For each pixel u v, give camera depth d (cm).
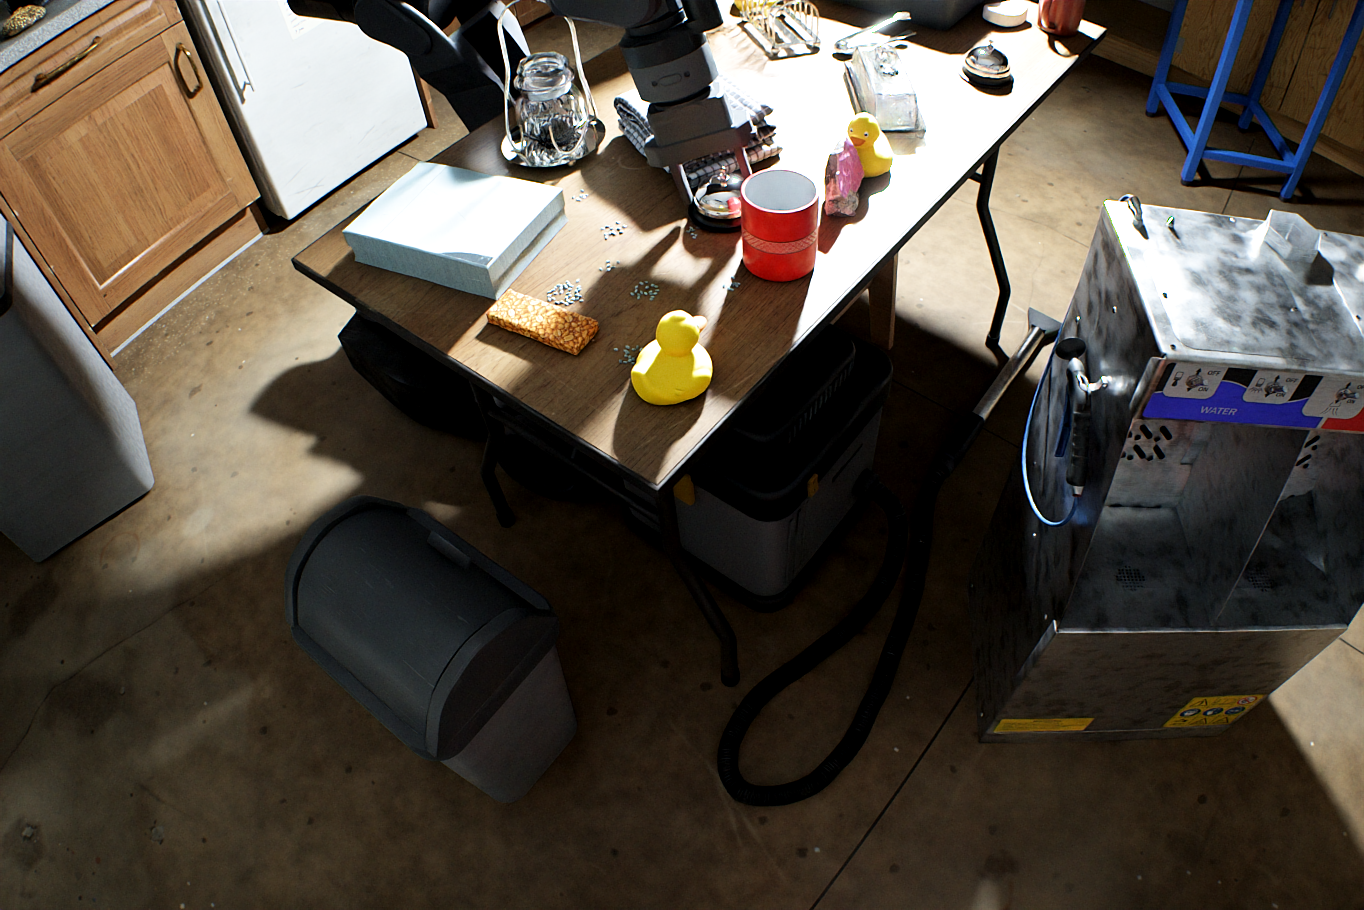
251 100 192.0
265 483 174.7
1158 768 128.1
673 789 133.9
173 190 190.3
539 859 128.4
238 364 196.9
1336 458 99.4
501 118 114.7
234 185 204.7
